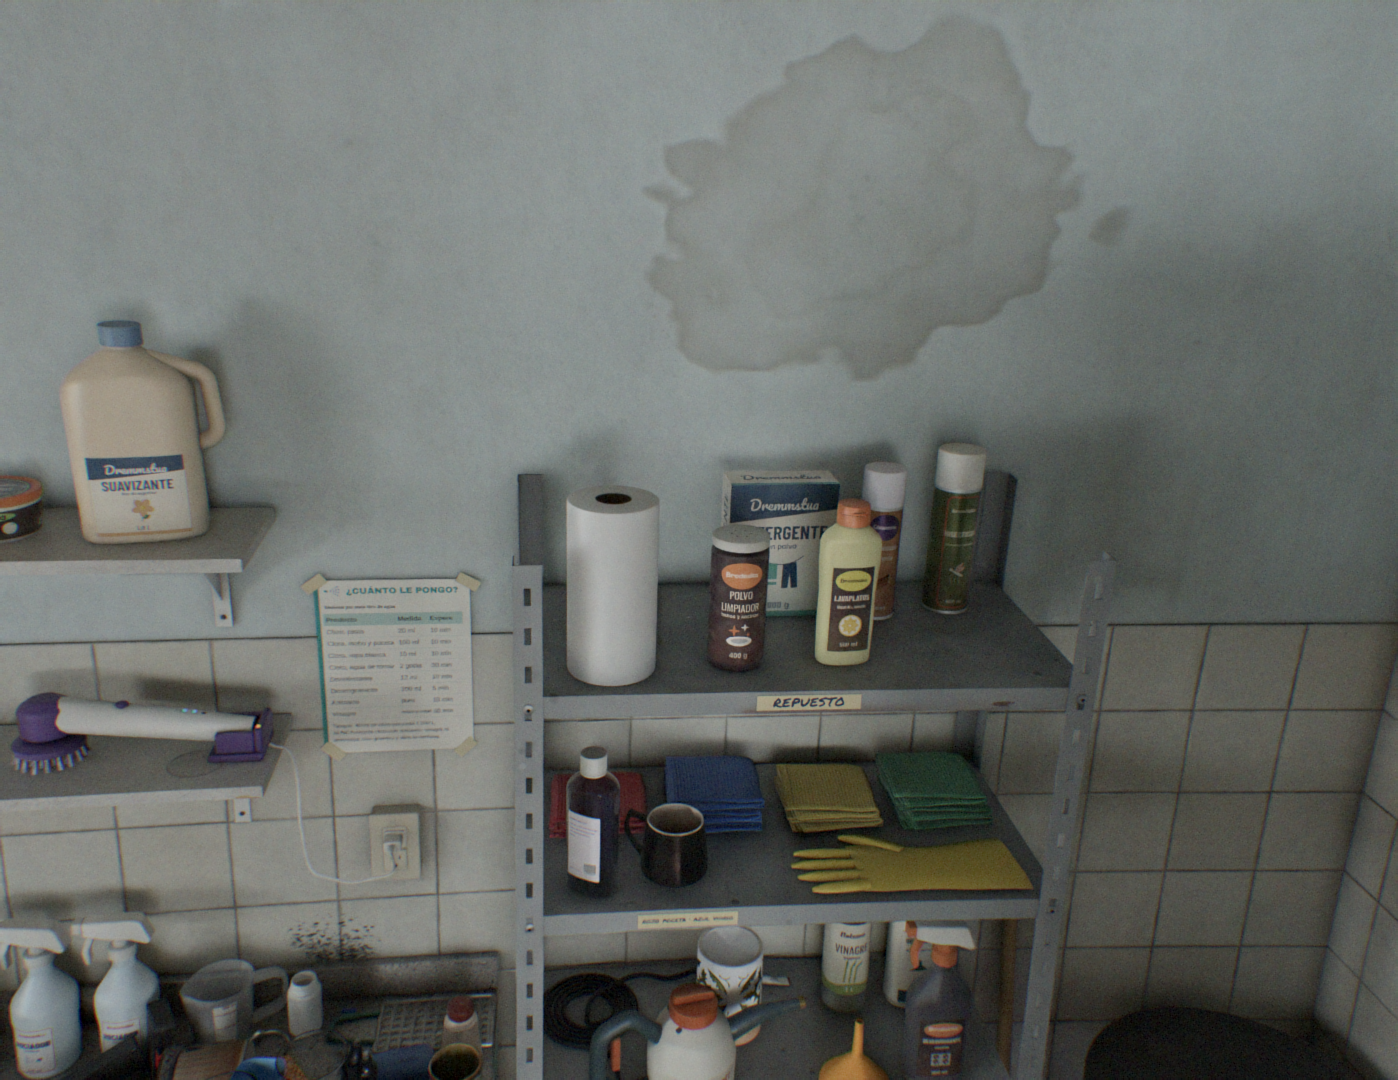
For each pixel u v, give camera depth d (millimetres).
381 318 1642
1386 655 1999
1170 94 1659
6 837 1843
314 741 1845
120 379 1488
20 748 1659
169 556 1526
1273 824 2093
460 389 1687
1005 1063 2129
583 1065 1844
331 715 1831
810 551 1684
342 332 1643
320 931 1962
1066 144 1665
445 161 1583
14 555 1513
